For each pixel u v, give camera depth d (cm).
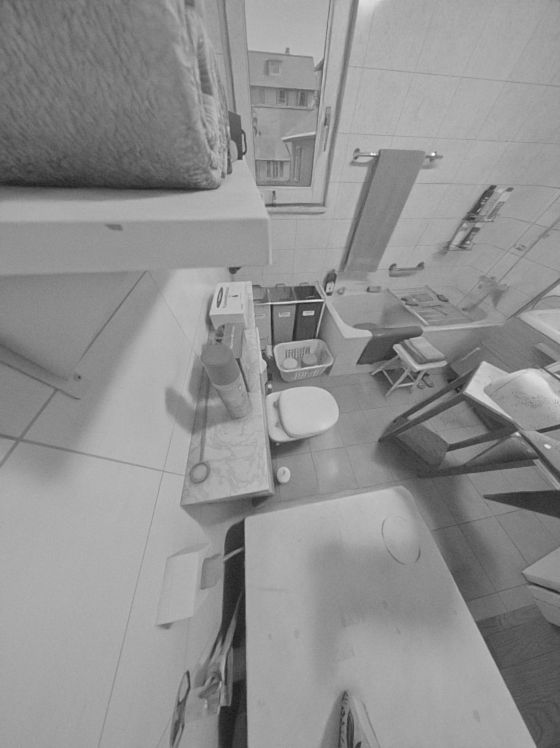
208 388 47.6
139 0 5.7
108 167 8.8
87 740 14.8
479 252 176.7
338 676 36.5
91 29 5.9
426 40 85.0
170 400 33.2
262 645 38.5
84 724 14.7
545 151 123.5
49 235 6.5
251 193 10.5
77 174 9.1
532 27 86.4
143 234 6.9
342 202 129.0
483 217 144.2
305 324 179.1
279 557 46.8
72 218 6.3
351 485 128.2
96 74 6.4
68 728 13.7
